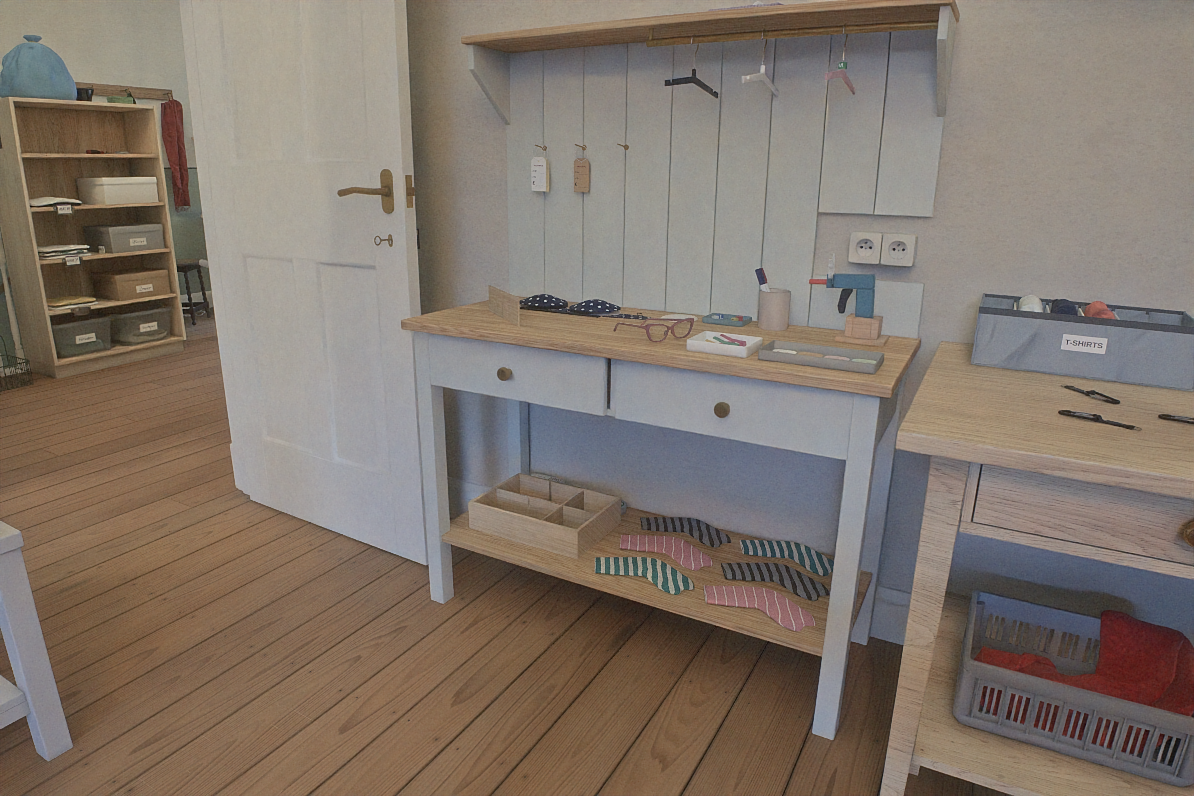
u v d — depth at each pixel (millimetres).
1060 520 979
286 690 1601
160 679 1621
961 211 1508
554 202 1956
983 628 1418
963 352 1474
